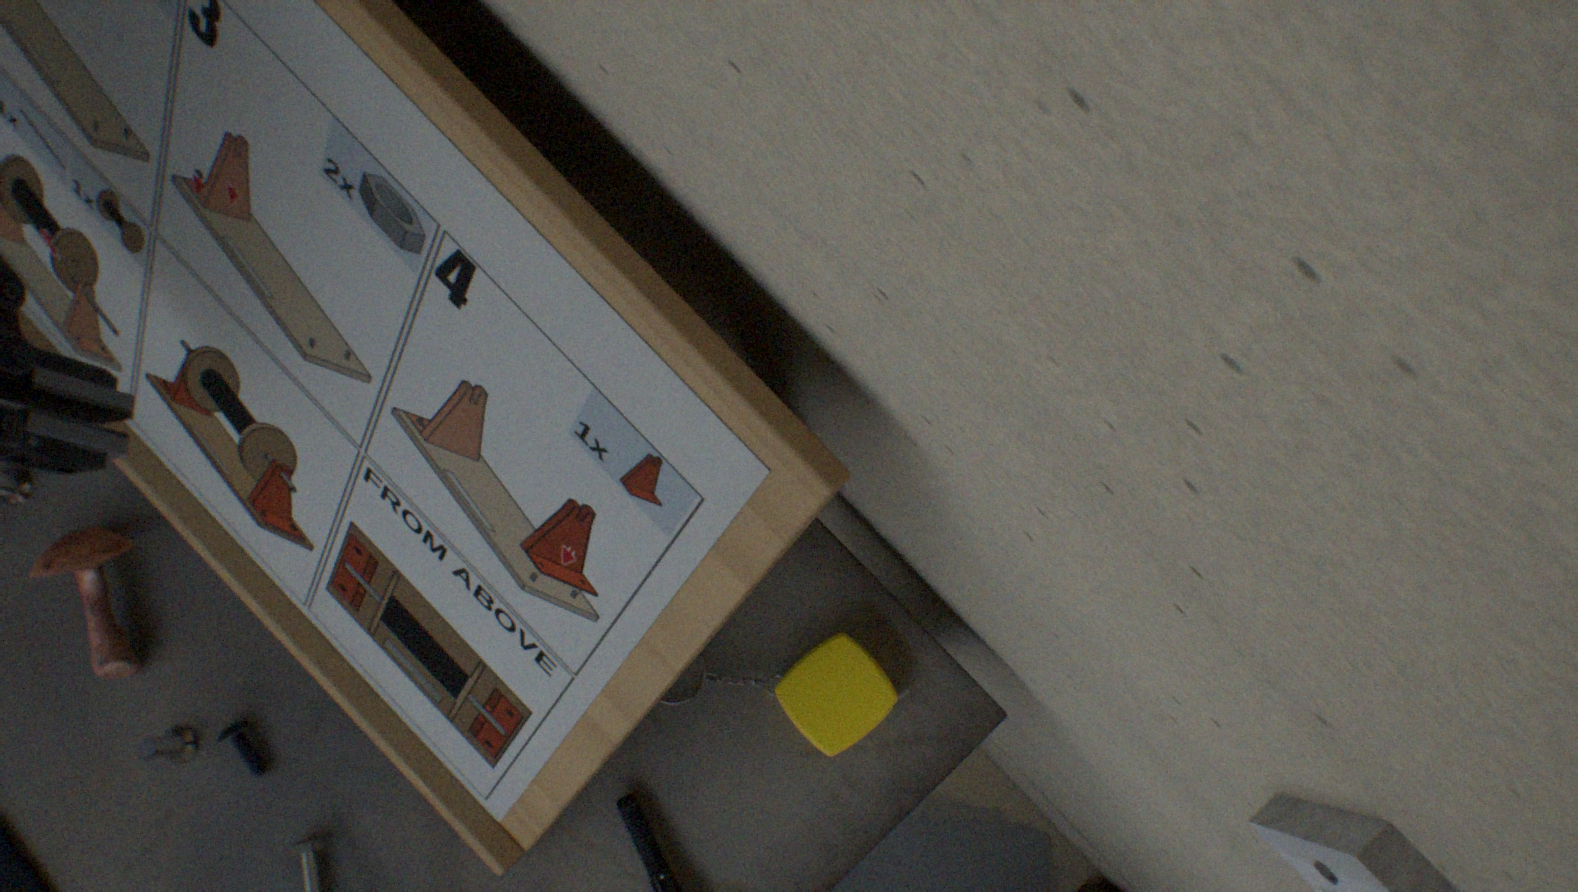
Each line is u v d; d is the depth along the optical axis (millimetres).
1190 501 276
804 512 453
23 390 556
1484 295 145
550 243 459
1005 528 450
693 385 453
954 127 226
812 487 445
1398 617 235
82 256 652
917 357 367
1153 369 237
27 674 716
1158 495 290
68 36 564
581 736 607
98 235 632
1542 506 169
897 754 713
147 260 618
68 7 554
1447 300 152
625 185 530
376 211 504
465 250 485
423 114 462
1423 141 134
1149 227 196
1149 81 166
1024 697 784
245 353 609
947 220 263
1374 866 343
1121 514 325
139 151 577
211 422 660
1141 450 276
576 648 573
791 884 707
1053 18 173
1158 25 155
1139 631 407
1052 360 278
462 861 708
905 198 273
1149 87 167
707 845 709
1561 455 157
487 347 506
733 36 282
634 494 499
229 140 535
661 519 497
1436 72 125
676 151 410
